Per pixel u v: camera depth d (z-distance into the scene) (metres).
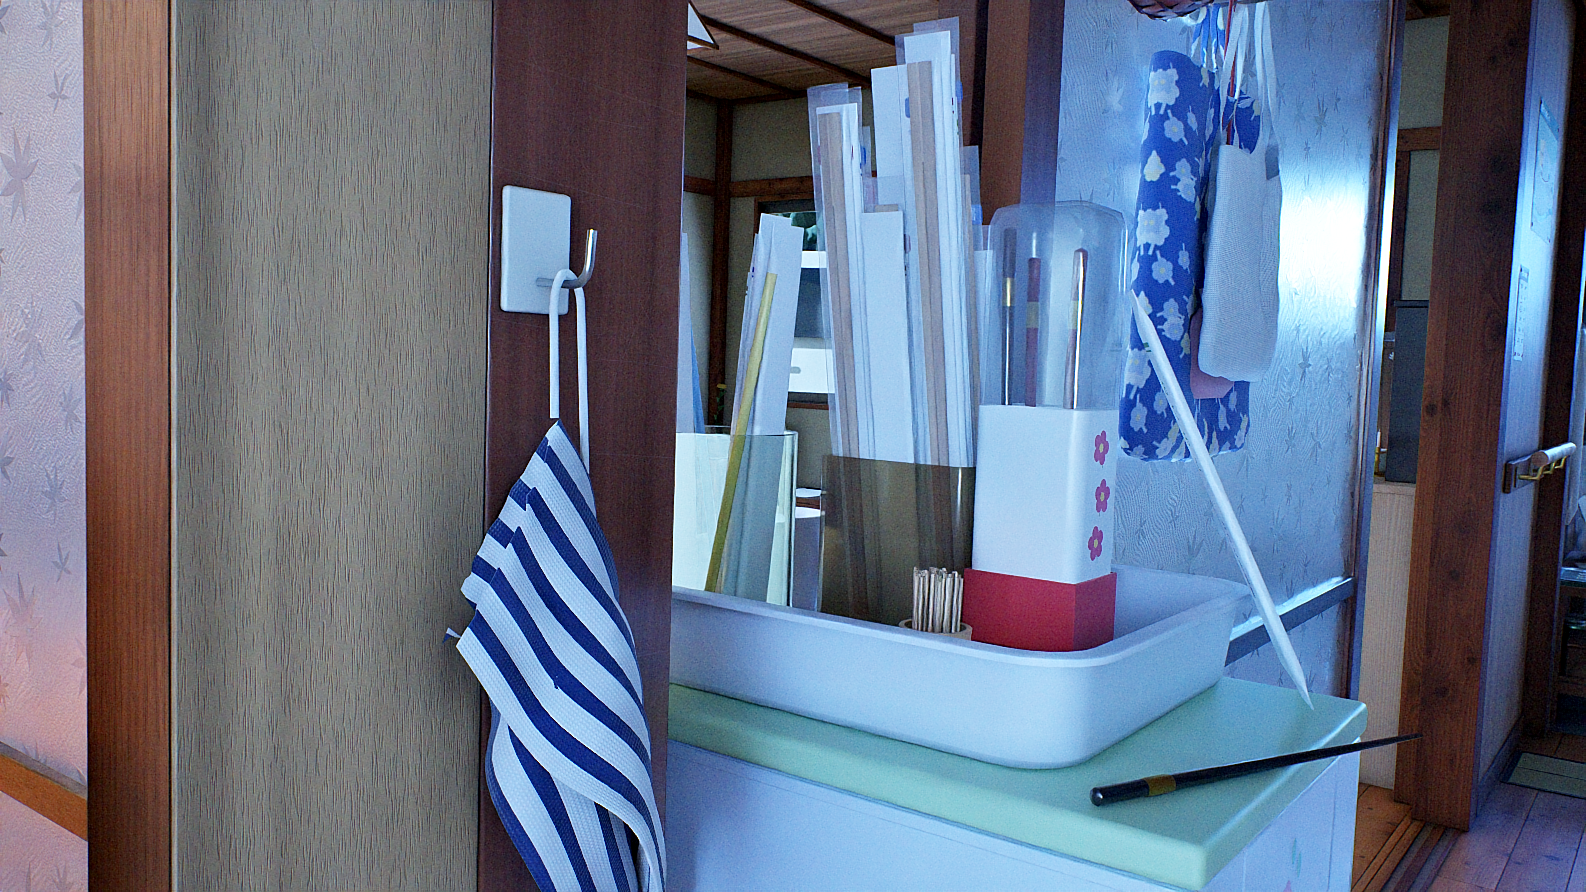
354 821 0.415
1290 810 0.549
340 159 0.394
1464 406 2.598
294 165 0.381
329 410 0.397
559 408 0.476
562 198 0.464
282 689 0.391
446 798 0.446
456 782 0.449
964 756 0.540
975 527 0.649
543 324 0.467
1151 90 0.956
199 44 0.355
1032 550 0.628
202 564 0.367
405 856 0.433
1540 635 3.341
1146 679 0.576
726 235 6.372
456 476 0.439
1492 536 2.590
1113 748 0.563
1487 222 2.560
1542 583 3.333
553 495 0.430
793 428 6.181
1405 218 4.456
